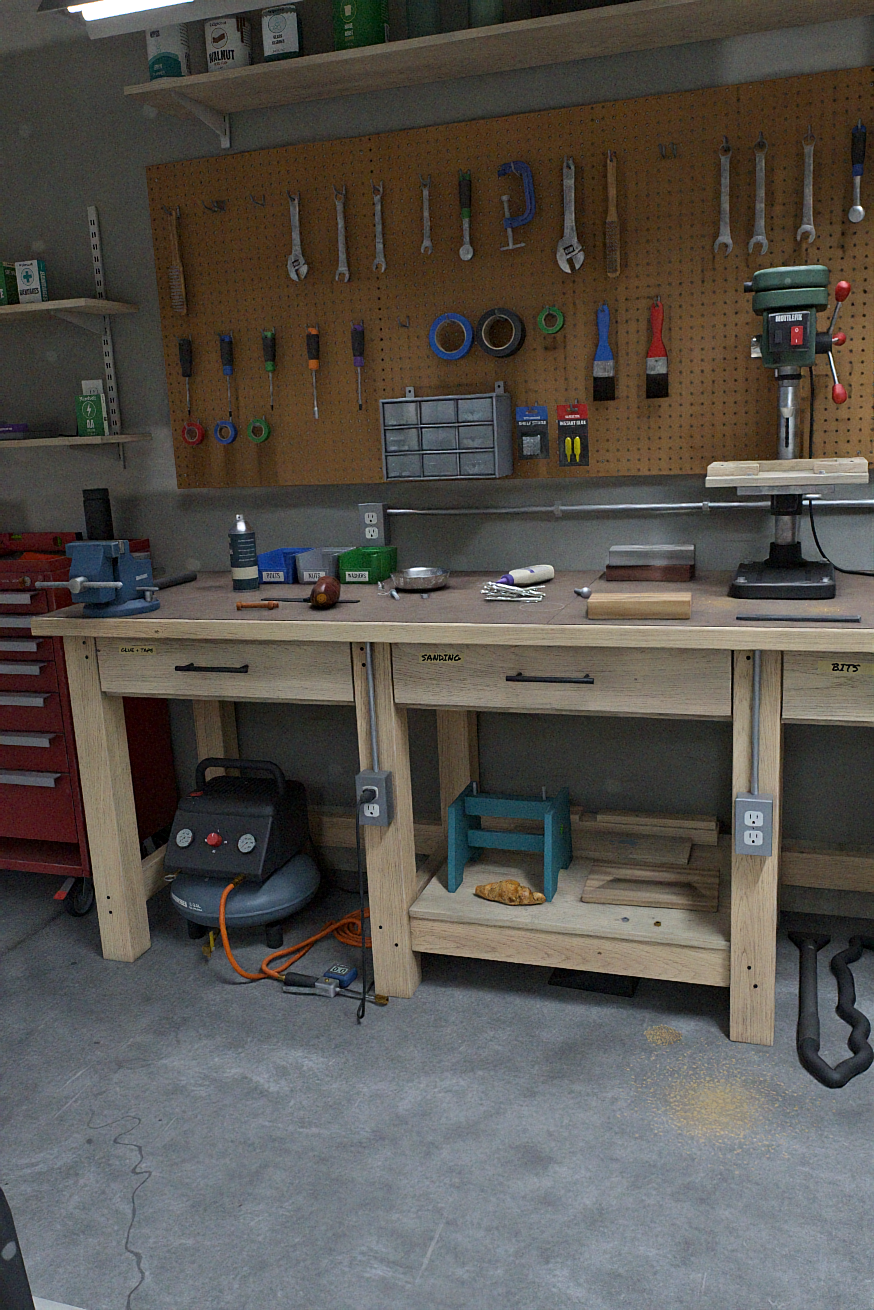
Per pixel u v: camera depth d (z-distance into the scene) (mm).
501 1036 2362
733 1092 2132
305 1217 1857
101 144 2993
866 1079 2151
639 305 2622
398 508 2958
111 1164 2016
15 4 2981
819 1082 2149
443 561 2952
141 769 3186
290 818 2818
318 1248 1787
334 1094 2190
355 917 2936
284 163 2818
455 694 2321
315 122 2795
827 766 2751
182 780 3382
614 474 2731
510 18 2593
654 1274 1699
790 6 2269
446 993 2547
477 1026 2404
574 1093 2154
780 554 2498
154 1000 2582
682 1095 2131
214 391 3025
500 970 2638
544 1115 2092
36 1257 1799
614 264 2581
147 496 3195
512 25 2332
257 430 3011
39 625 2537
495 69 2591
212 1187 1942
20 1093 2246
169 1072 2293
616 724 2901
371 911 2508
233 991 2605
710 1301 1642
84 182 3035
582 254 2590
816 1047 2216
